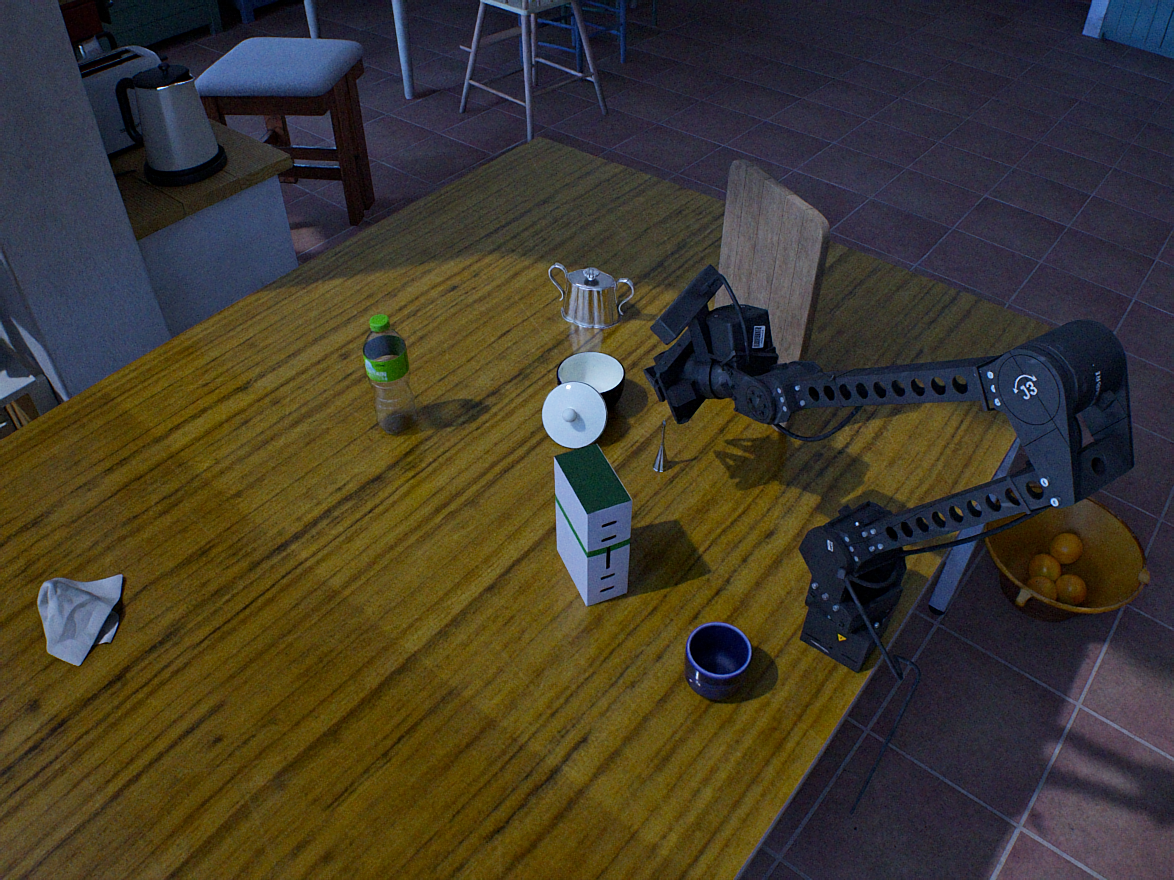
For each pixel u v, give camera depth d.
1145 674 1.997
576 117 4.213
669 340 1.087
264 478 1.353
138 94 1.787
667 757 1.022
